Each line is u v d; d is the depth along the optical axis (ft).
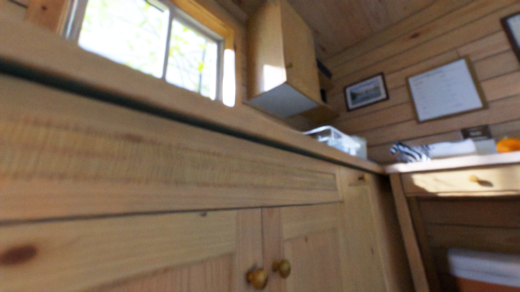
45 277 0.638
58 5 2.327
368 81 5.842
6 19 0.605
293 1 4.944
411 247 3.221
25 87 0.694
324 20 5.493
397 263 3.567
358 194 2.893
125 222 0.810
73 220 0.706
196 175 1.106
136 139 0.916
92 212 0.745
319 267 1.761
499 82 4.112
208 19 4.230
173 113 1.008
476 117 4.230
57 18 2.293
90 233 0.729
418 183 3.290
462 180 2.962
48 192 0.678
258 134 1.345
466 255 3.235
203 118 1.063
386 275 2.998
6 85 0.665
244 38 4.912
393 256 3.485
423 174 3.267
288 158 1.762
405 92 5.170
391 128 5.240
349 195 2.614
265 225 1.382
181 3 3.878
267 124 1.426
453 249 3.592
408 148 3.639
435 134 4.623
